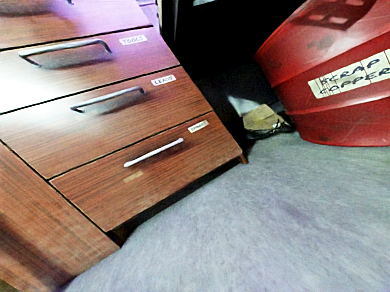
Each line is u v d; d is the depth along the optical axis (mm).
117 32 306
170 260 212
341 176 228
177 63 345
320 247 148
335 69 231
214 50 669
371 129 247
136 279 206
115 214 291
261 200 253
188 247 222
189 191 398
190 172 348
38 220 250
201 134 361
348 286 115
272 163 366
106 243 284
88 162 289
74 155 270
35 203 249
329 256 138
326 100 270
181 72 348
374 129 244
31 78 253
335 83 242
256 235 192
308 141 390
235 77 995
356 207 172
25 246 243
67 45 243
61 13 270
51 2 266
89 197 277
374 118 235
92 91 283
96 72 287
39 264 249
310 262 140
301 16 219
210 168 367
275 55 294
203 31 493
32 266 246
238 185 334
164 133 329
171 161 333
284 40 259
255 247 177
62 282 259
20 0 251
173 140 336
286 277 137
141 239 292
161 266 209
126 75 306
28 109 250
